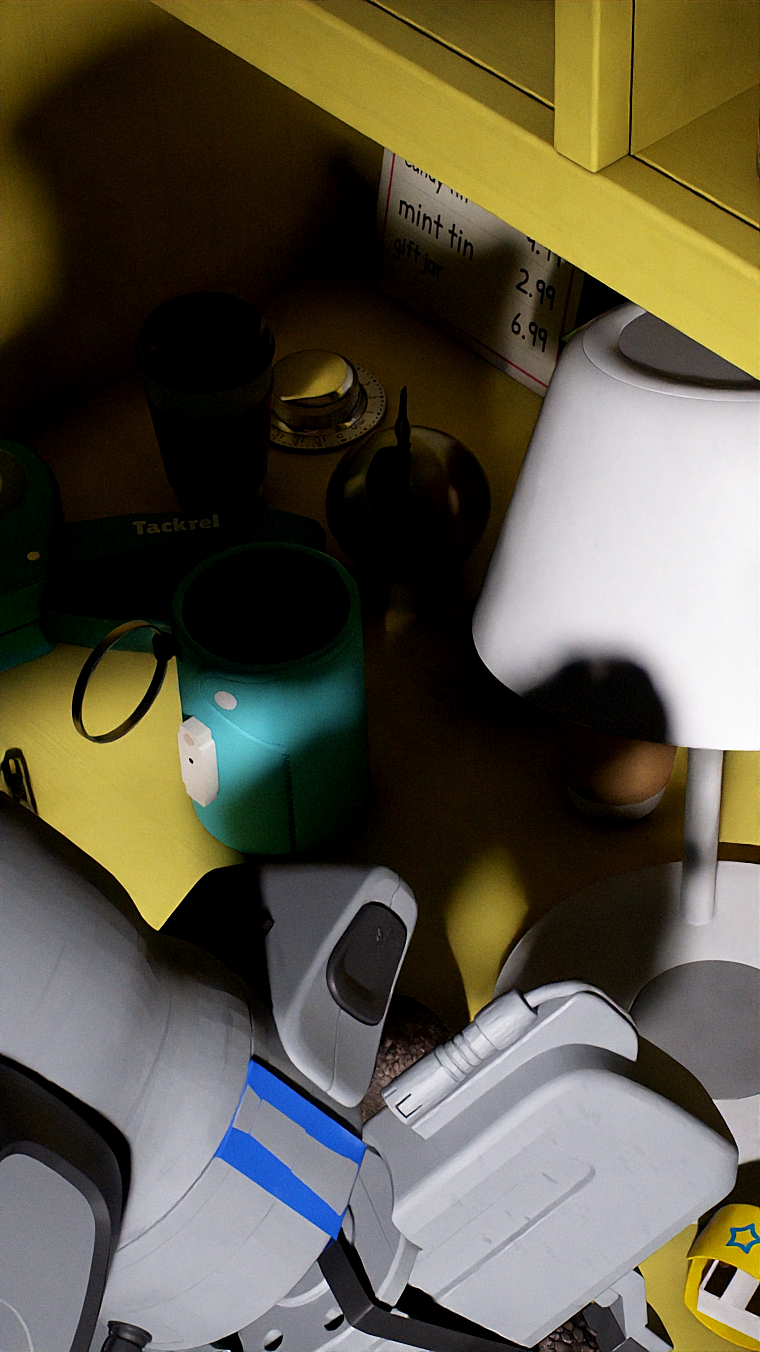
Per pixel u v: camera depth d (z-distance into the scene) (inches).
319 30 41.04
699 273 37.43
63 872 27.79
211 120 62.11
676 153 38.38
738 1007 51.24
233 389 58.32
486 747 56.55
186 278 64.02
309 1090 29.80
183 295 59.45
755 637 40.54
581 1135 31.21
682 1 37.48
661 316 38.44
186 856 54.85
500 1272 31.98
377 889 31.21
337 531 58.51
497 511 61.12
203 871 54.58
